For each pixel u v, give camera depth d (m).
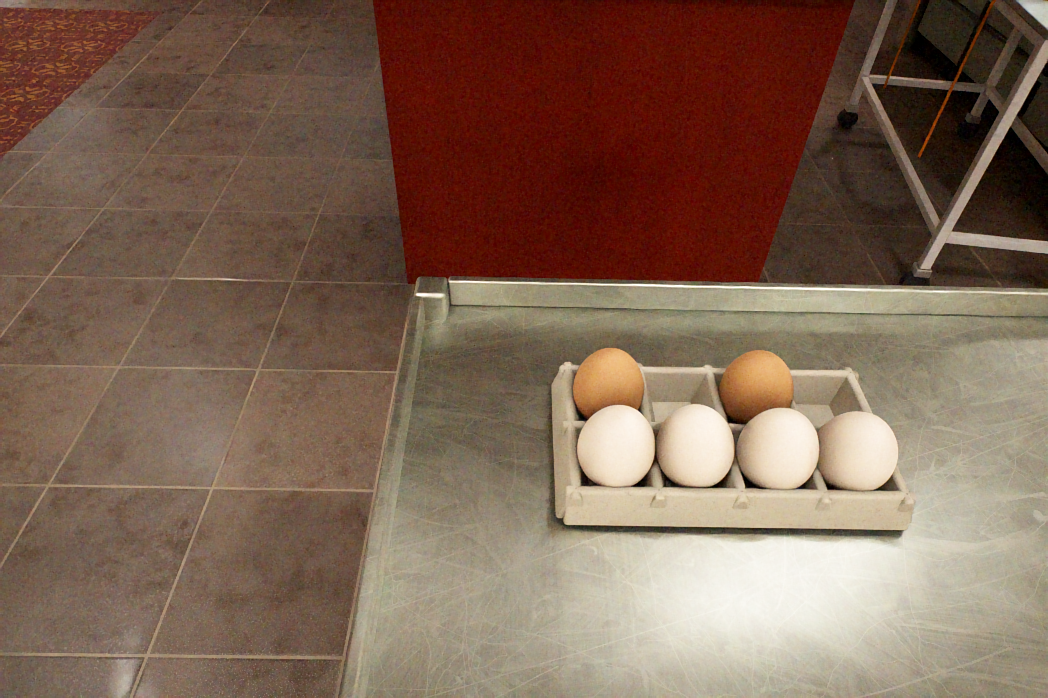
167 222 2.047
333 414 1.533
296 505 1.363
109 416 1.513
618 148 1.419
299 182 2.225
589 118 1.372
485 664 0.343
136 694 1.105
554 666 0.343
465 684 0.336
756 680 0.340
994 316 0.545
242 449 1.458
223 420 1.513
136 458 1.434
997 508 0.416
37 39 3.016
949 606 0.371
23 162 2.272
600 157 1.433
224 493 1.379
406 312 1.784
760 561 0.387
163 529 1.318
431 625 0.356
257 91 2.698
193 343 1.683
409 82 1.321
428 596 0.367
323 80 2.786
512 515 0.404
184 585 1.239
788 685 0.339
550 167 1.450
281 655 1.155
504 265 1.636
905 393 0.482
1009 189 2.305
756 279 1.665
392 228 2.053
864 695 0.337
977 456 0.444
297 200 2.149
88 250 1.939
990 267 1.988
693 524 0.397
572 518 0.394
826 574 0.382
